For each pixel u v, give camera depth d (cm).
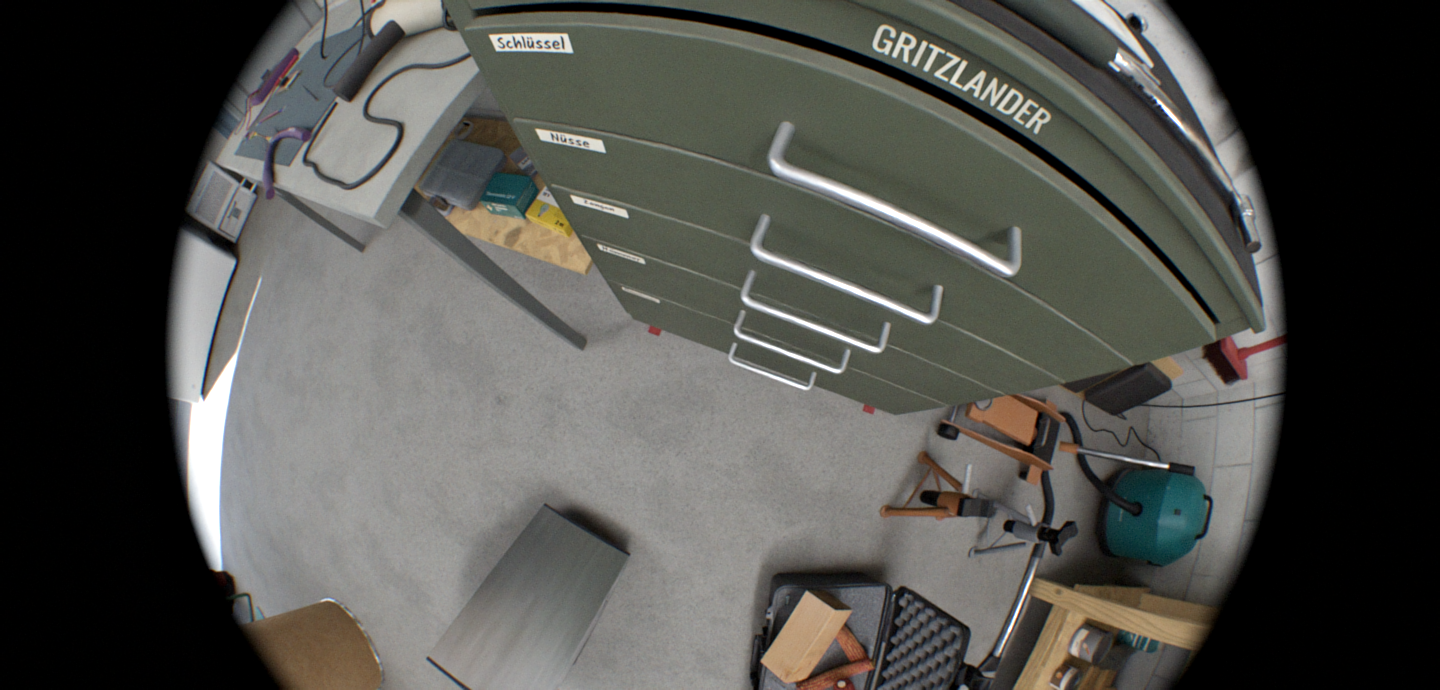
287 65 35.9
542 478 95.4
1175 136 11.5
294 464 88.2
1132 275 16.9
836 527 95.4
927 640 60.4
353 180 27.2
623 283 64.4
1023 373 38.7
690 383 102.3
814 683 70.1
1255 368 43.4
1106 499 90.0
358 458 92.1
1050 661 64.7
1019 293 26.2
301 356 97.8
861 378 67.2
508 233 88.7
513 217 89.4
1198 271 13.2
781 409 101.7
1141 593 67.5
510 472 95.2
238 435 86.2
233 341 95.9
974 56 12.8
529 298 67.6
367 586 81.9
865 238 29.2
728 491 96.8
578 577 74.6
